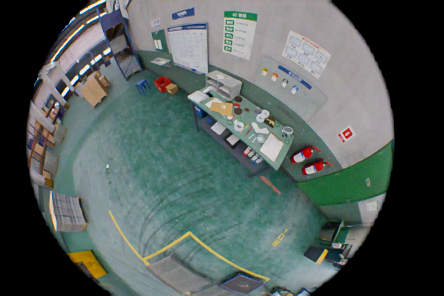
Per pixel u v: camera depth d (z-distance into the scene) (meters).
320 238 0.766
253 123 1.210
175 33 1.233
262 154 1.034
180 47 1.489
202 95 1.420
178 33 1.201
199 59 1.462
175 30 1.166
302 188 1.521
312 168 0.967
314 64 0.441
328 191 0.910
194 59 1.537
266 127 1.188
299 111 0.884
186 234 1.321
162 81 3.087
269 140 1.102
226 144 1.835
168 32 1.289
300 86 0.702
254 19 0.491
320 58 0.352
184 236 1.299
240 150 1.780
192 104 1.536
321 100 0.586
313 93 0.624
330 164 0.717
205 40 1.069
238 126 1.193
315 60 0.407
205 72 1.621
